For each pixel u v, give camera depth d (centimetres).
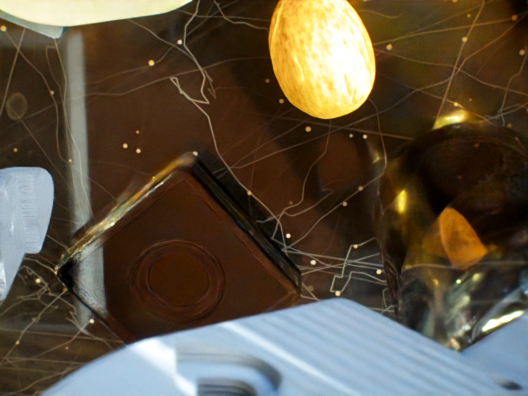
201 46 17.0
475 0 16.4
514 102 17.2
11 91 17.5
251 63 17.1
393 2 16.5
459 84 17.1
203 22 16.8
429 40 16.7
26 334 19.8
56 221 18.7
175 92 17.4
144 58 17.1
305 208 18.3
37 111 17.7
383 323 5.1
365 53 15.4
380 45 16.8
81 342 19.9
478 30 16.6
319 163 17.8
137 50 17.1
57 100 17.6
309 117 17.5
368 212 18.2
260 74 17.2
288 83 15.6
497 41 16.7
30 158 18.1
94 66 17.2
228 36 16.9
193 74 17.2
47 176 11.4
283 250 18.7
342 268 18.8
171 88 17.4
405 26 16.7
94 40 17.0
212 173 18.0
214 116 17.5
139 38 17.0
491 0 16.4
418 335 5.1
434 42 16.7
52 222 18.7
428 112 17.3
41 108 17.6
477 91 17.1
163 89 17.4
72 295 19.4
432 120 17.4
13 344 20.0
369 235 18.5
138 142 17.8
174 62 17.1
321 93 15.3
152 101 17.5
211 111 17.5
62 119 17.7
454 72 17.0
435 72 17.0
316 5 15.1
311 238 18.5
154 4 14.6
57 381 20.3
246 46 16.9
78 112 17.6
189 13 16.7
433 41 16.7
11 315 19.7
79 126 17.8
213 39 16.9
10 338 19.9
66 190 18.3
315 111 15.7
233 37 16.9
